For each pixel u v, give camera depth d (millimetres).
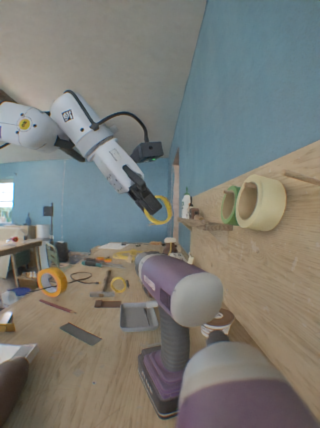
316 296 225
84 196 4762
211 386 63
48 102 2068
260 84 487
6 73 1378
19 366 215
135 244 1897
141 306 577
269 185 304
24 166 4695
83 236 4750
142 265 287
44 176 4720
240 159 687
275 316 318
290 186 305
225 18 646
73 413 184
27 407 175
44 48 1183
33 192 4702
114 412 197
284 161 319
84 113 315
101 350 352
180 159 2464
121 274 925
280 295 314
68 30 1043
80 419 176
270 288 351
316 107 294
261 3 369
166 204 396
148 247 1742
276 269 338
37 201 4705
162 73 1683
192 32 1135
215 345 98
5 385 167
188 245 1800
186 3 869
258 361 78
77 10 875
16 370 204
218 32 764
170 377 210
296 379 216
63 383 241
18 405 174
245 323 435
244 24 498
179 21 1032
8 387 168
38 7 784
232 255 568
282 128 418
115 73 1660
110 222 4782
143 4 881
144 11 942
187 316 176
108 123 2848
